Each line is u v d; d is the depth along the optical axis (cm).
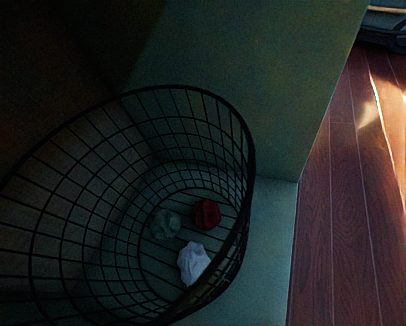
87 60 35.7
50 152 32.5
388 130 59.4
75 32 31.7
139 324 21.1
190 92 33.3
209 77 29.4
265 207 42.2
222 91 30.6
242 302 32.6
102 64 35.6
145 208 49.3
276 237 37.8
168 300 35.0
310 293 39.2
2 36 25.0
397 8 72.8
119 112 44.6
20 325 14.3
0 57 25.1
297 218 49.1
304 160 36.8
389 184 49.2
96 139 40.2
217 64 27.1
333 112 69.5
